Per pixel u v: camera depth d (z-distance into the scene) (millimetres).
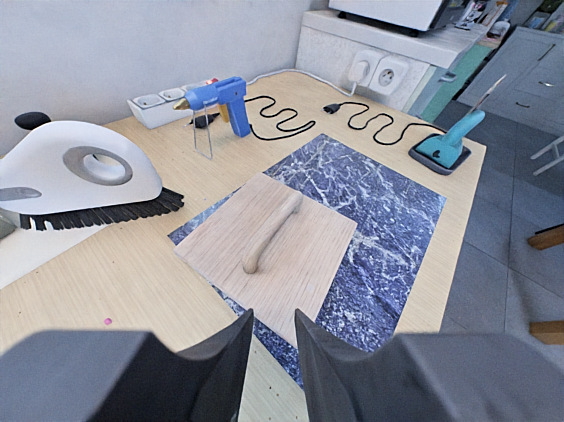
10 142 303
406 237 269
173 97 404
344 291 215
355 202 300
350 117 471
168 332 180
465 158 390
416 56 452
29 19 254
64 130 145
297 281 195
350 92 580
